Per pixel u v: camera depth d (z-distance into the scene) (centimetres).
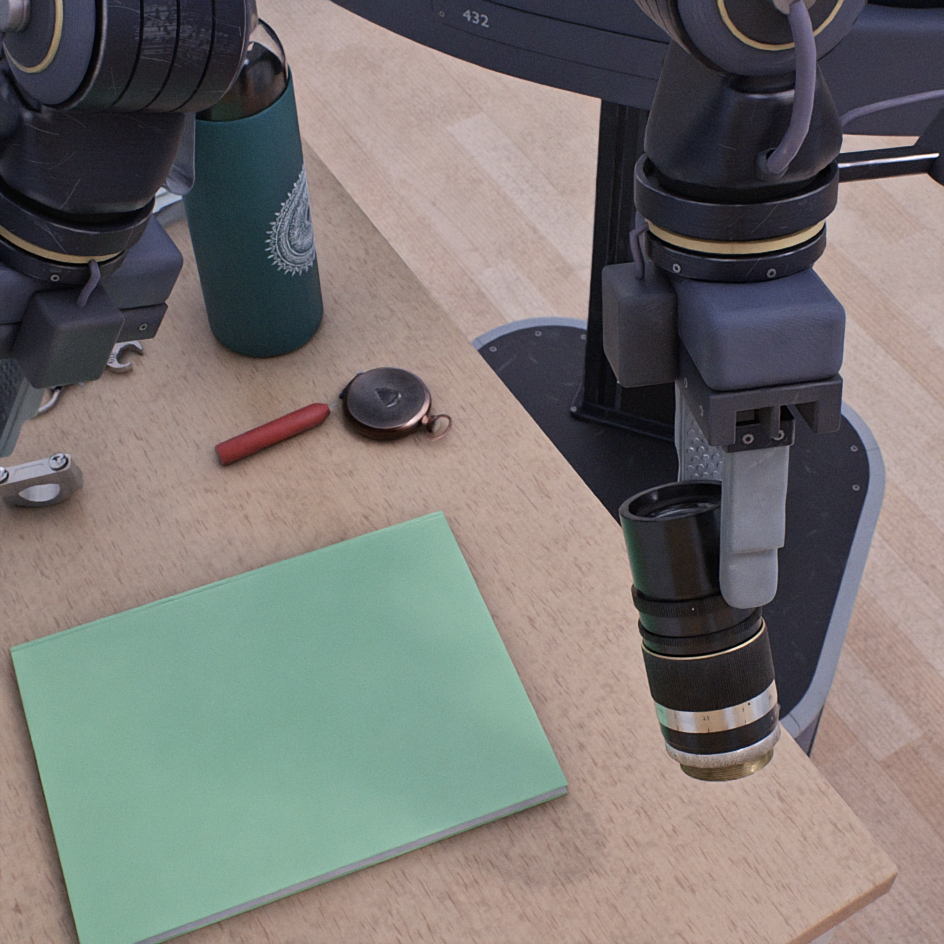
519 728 75.4
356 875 72.1
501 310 208.5
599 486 159.5
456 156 227.0
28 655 78.2
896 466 192.0
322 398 89.4
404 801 73.2
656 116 54.2
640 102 94.5
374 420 86.8
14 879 72.2
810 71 47.9
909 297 209.0
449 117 232.2
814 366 52.6
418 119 232.0
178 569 82.4
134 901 70.4
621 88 94.1
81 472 84.7
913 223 217.4
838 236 216.1
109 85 53.6
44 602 81.3
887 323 206.2
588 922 70.6
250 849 71.8
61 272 60.1
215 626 79.1
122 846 72.0
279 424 86.7
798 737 145.3
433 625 78.9
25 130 55.8
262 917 70.9
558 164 225.7
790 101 50.0
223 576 82.1
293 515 84.4
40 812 74.2
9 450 70.5
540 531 83.6
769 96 49.8
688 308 53.8
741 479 56.3
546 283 211.4
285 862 71.4
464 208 220.4
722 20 48.0
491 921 70.7
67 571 82.4
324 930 70.5
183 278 95.2
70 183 57.4
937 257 213.4
